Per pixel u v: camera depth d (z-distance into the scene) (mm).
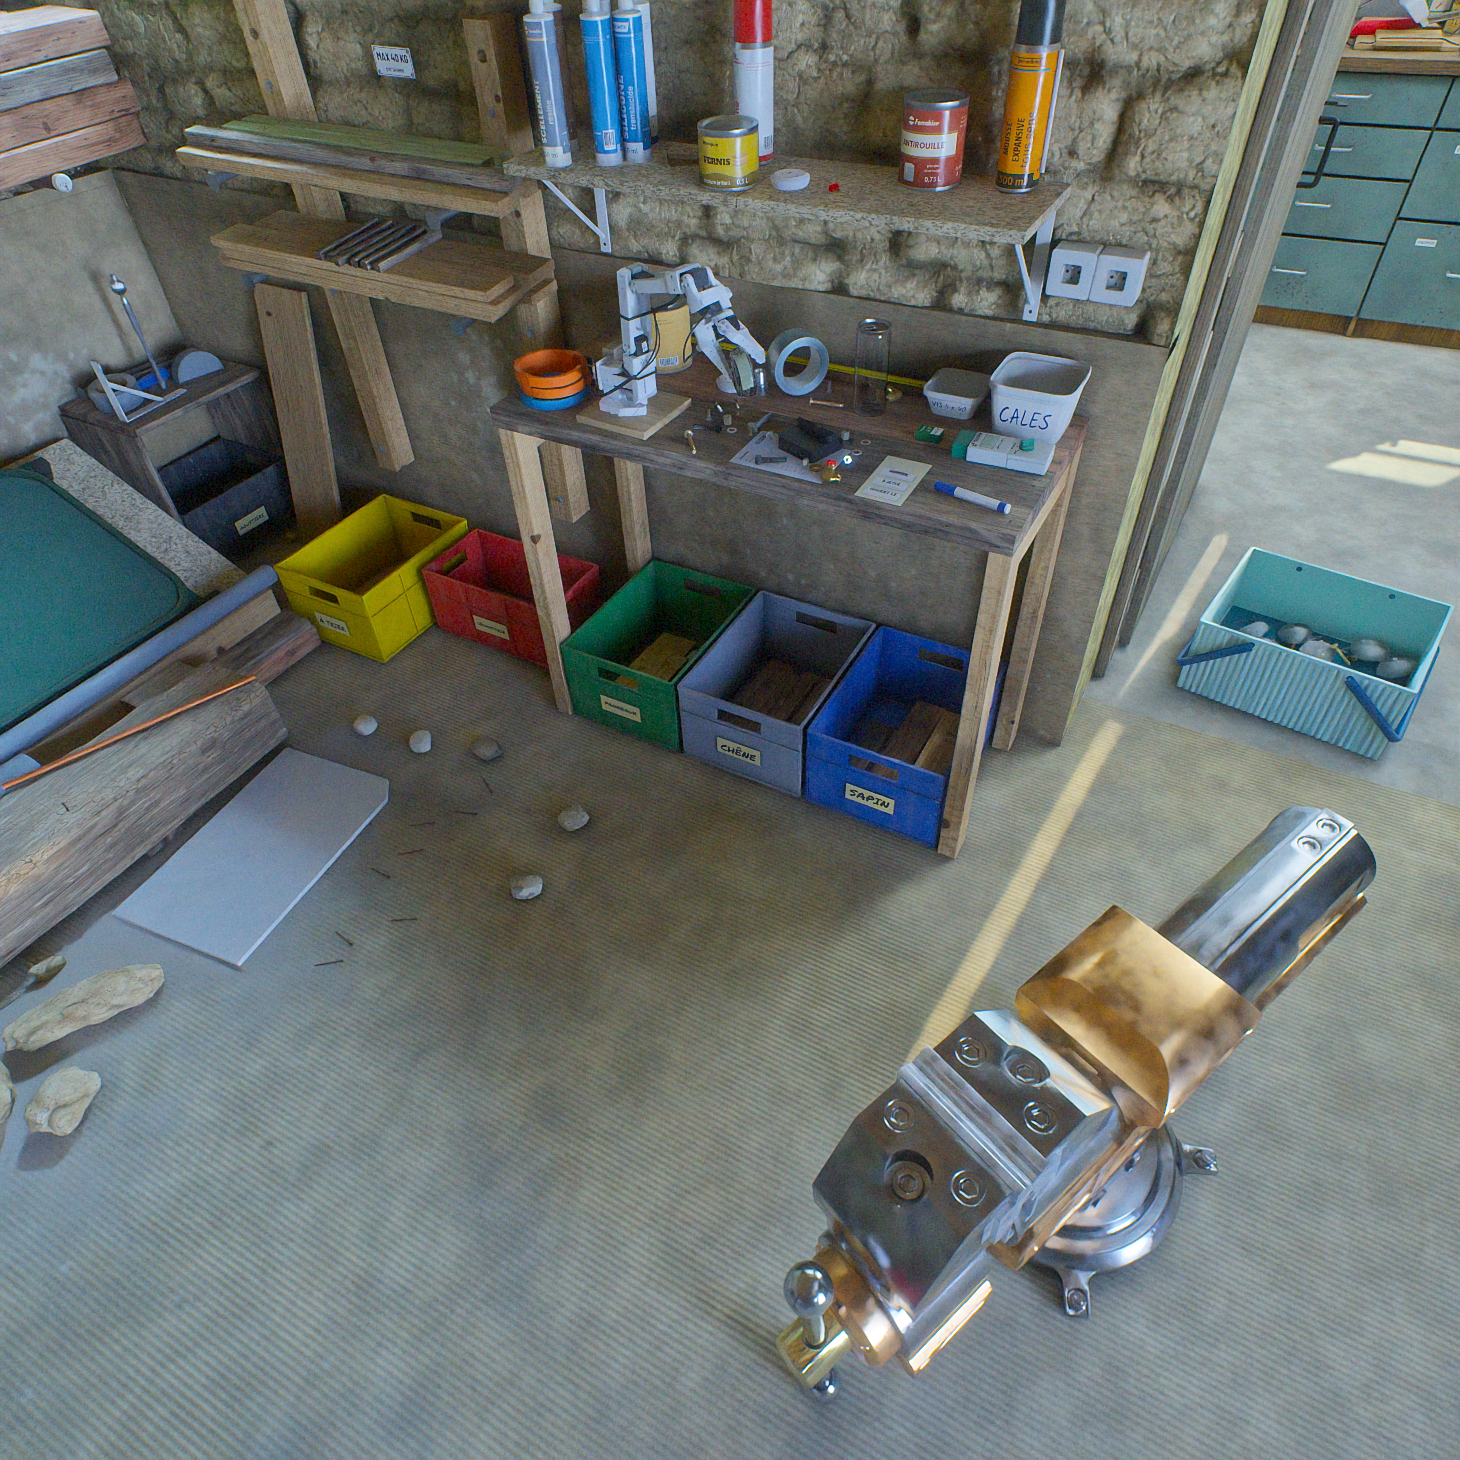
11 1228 1642
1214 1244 1559
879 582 2302
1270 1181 1625
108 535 2543
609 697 2365
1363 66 3374
